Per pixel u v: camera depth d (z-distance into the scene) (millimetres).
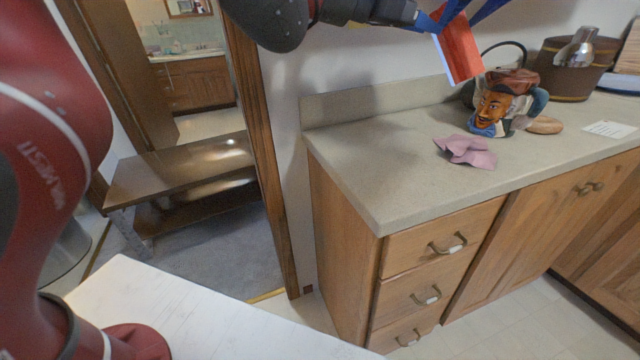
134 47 2245
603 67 731
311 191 879
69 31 1539
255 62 589
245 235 1623
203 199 1704
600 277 993
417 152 589
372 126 731
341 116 749
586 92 775
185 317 391
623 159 677
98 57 1692
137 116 2036
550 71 788
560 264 1143
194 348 354
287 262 1057
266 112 665
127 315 399
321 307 1202
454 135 624
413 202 443
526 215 654
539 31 864
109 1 1945
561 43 743
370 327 714
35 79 200
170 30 3438
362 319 691
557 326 1067
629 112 712
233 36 545
